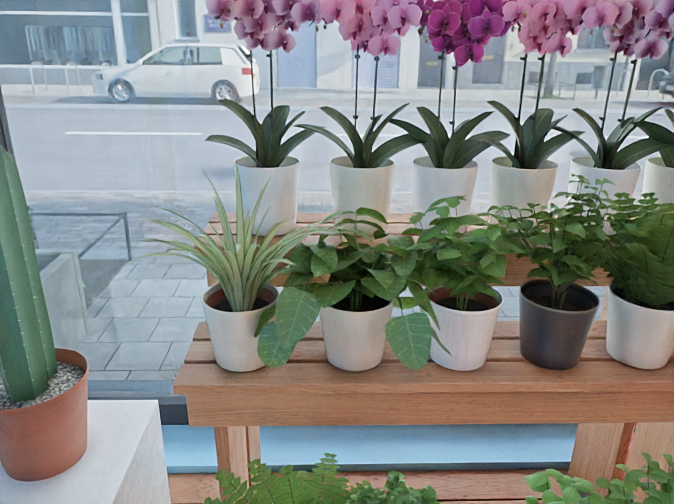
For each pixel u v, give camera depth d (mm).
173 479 1558
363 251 898
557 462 1617
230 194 6477
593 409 978
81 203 6066
